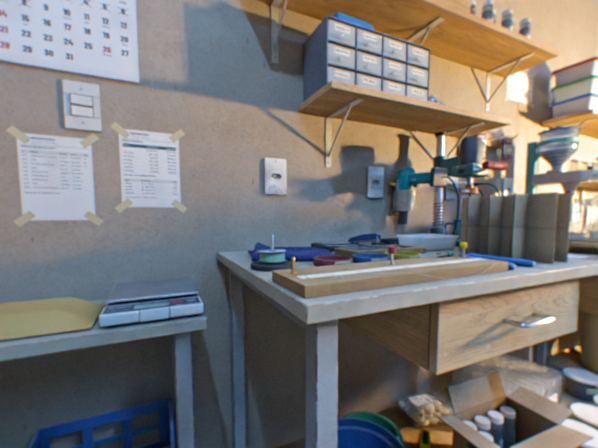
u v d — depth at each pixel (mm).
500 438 932
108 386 830
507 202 743
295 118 1009
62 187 756
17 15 694
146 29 810
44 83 728
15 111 709
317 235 1076
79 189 771
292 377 1073
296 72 999
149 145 831
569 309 683
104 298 796
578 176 1290
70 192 764
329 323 411
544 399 956
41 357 762
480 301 546
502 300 574
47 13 716
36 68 720
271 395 1043
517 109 1512
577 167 1793
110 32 771
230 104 916
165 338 884
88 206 782
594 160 1873
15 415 748
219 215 925
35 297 749
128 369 848
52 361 773
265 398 1034
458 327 525
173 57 842
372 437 752
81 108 755
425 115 1042
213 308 937
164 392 893
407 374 1314
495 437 934
